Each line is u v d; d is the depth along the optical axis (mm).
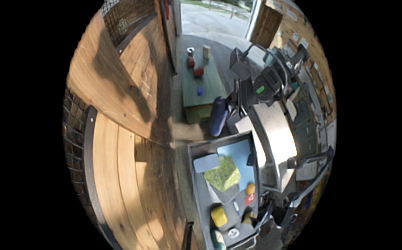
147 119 529
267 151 1269
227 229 323
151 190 410
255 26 1976
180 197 1005
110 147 189
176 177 1074
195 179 451
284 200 144
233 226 329
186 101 891
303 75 716
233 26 3446
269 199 190
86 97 69
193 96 913
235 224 335
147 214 266
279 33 1033
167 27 907
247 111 260
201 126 1390
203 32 2614
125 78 286
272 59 1603
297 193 104
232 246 232
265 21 1473
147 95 585
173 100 1523
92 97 97
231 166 446
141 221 194
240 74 172
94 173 75
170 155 1017
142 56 463
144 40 447
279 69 144
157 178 547
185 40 2306
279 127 542
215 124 408
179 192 1028
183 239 490
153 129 611
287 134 522
